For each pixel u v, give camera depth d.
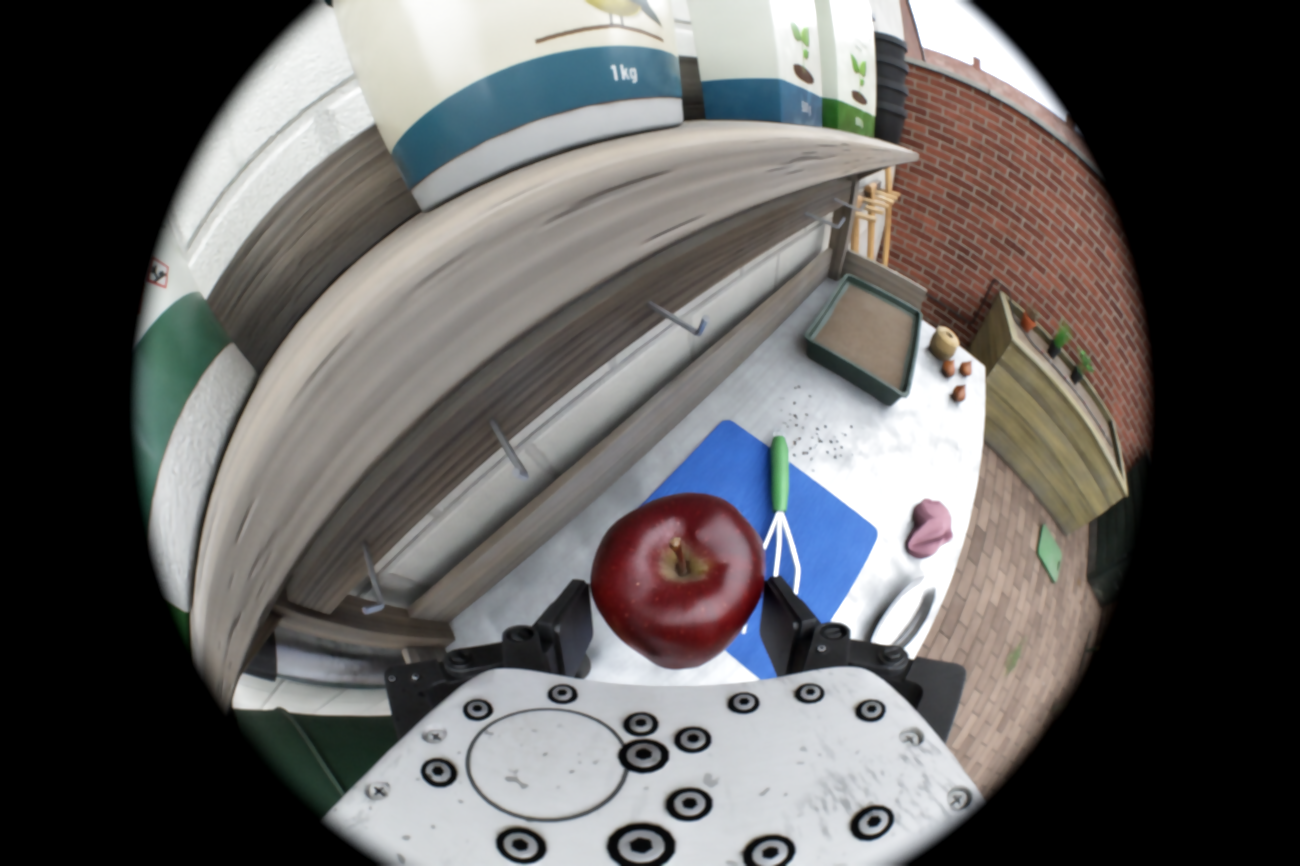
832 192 0.398
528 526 0.352
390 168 0.074
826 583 0.296
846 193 0.448
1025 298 0.644
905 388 0.385
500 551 0.337
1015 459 0.767
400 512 0.180
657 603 0.087
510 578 0.376
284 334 0.069
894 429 0.398
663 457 0.459
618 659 0.294
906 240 1.308
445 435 0.185
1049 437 0.489
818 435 0.428
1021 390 0.643
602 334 0.243
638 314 0.259
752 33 0.059
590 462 0.373
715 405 0.498
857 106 0.130
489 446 0.220
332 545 0.134
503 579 0.376
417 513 0.194
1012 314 0.731
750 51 0.070
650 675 0.276
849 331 0.500
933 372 0.440
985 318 1.013
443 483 0.202
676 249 0.260
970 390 0.389
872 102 0.134
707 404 0.502
